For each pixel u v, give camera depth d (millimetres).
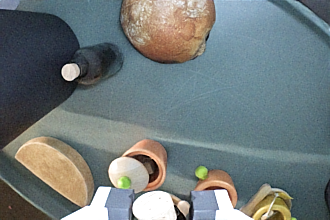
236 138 327
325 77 281
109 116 350
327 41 263
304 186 330
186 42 254
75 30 321
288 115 305
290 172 327
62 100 320
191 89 318
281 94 299
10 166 420
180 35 247
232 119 320
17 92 201
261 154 327
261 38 284
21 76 205
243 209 339
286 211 307
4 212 1677
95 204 93
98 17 310
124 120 347
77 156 368
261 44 286
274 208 309
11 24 206
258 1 271
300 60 282
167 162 355
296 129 308
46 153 356
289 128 310
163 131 342
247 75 301
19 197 1566
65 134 373
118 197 99
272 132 316
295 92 295
